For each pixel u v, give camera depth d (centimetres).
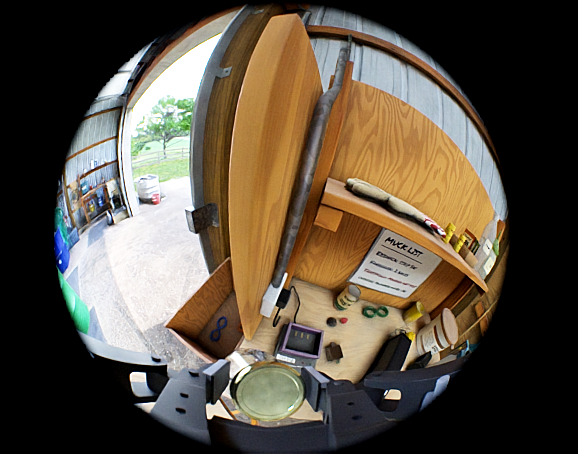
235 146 5.9
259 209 8.5
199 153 39.6
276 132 6.5
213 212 57.4
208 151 43.2
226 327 59.3
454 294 23.5
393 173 26.0
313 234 43.8
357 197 18.6
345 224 38.2
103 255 75.0
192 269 134.0
